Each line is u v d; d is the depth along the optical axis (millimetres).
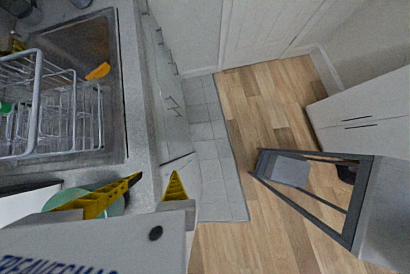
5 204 193
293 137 1006
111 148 262
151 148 254
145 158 240
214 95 1191
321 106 829
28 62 352
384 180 268
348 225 289
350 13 772
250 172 983
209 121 1153
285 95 1076
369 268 794
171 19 684
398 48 629
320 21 804
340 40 862
